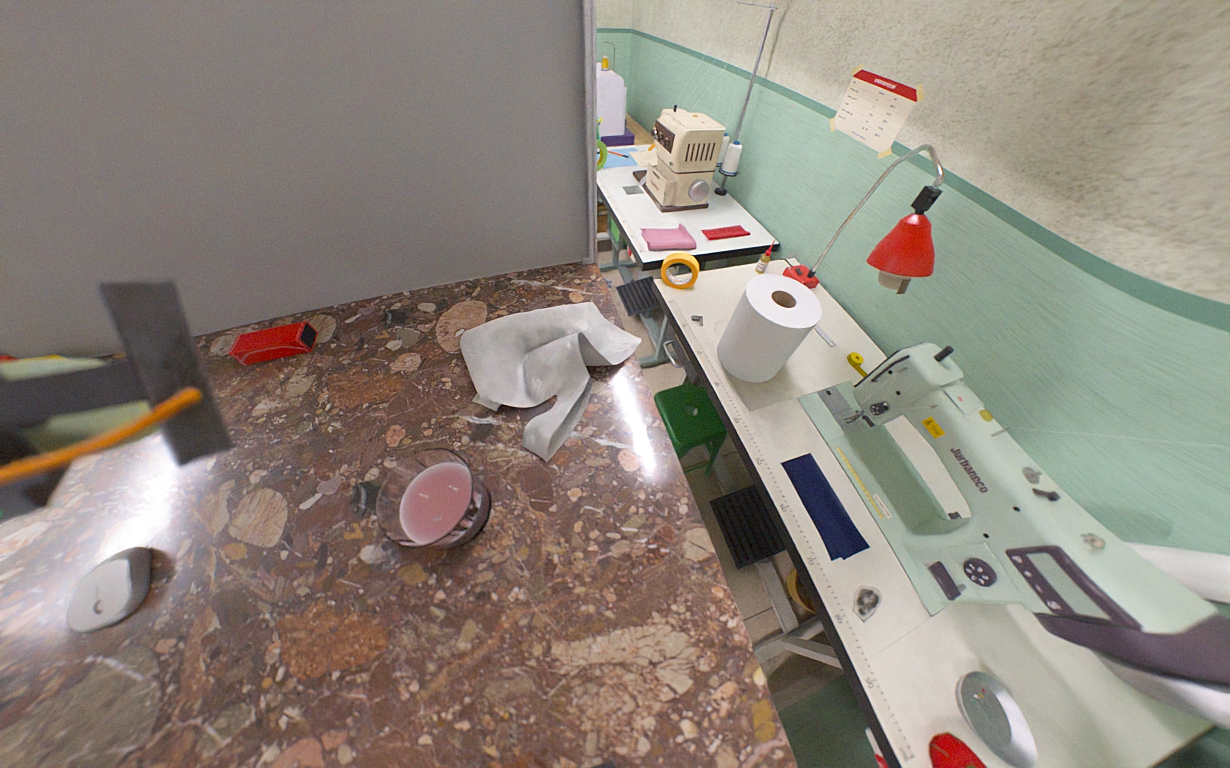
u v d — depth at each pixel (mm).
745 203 1263
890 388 536
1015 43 440
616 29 1769
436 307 723
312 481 483
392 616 386
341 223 584
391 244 651
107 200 425
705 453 1393
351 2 357
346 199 554
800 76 861
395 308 718
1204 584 338
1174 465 391
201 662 337
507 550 442
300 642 359
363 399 577
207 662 337
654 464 524
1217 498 375
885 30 610
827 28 734
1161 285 373
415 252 683
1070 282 448
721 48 1136
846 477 620
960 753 347
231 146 430
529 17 427
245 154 445
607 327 688
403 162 537
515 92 503
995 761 367
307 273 639
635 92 1973
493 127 537
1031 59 430
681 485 504
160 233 482
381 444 527
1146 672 293
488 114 518
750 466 647
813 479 612
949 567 460
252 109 407
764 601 1089
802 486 607
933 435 476
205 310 619
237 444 511
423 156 540
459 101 490
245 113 407
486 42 438
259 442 516
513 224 699
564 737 324
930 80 564
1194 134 344
